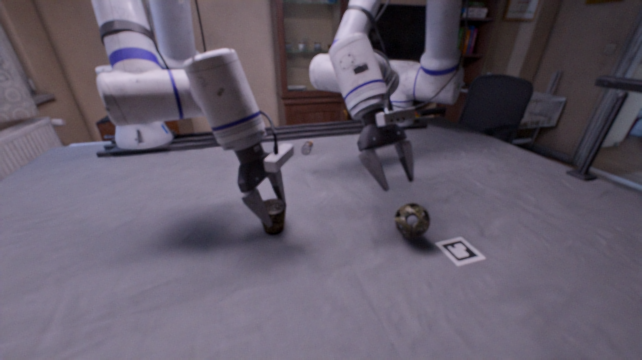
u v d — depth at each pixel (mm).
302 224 683
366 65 594
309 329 439
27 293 495
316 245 615
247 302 482
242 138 516
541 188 858
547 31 2987
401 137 633
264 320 452
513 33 2881
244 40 2217
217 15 2090
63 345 413
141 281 521
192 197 792
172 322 447
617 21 2472
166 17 860
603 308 478
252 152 548
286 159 560
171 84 542
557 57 2972
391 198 797
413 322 451
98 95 2112
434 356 404
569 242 632
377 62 630
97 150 1104
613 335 435
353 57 595
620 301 491
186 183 866
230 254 587
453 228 674
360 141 597
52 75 1862
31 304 475
